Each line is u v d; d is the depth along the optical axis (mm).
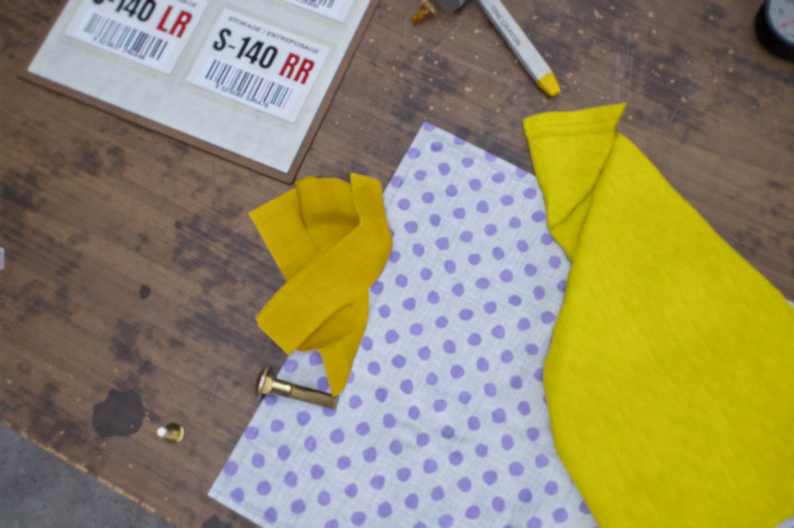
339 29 580
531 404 512
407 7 590
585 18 590
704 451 486
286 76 568
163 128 558
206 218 544
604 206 530
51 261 534
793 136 566
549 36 585
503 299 530
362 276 520
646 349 507
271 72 569
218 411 509
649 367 503
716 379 505
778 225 548
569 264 537
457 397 512
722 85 576
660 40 586
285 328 511
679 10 593
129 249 537
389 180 553
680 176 557
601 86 575
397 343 521
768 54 584
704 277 518
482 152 558
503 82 575
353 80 574
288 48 574
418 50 581
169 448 503
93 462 500
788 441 495
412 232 542
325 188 526
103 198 547
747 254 542
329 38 578
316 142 560
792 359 501
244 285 532
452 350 520
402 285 532
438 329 524
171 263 535
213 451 502
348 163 556
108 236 540
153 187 550
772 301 509
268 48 574
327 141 561
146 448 502
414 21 580
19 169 552
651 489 481
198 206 546
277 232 541
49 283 530
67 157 555
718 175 558
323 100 565
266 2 585
